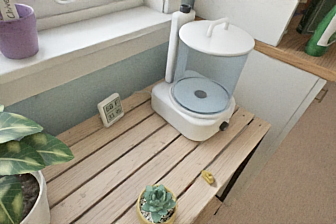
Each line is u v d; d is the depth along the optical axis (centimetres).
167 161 50.7
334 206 112.4
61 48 44.9
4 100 43.1
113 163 50.5
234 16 62.7
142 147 53.0
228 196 103.8
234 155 53.6
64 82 50.9
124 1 62.6
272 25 56.9
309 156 134.5
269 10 55.8
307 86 57.8
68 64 49.1
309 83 57.1
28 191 33.7
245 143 56.7
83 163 48.6
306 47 57.3
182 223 41.2
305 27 65.2
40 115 52.5
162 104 56.9
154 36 65.2
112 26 54.7
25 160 25.6
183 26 47.9
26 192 33.6
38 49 42.9
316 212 109.2
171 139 55.6
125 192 44.6
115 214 41.3
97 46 48.4
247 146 56.1
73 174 46.5
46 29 50.4
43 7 49.1
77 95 57.5
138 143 54.3
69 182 45.2
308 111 165.9
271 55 59.9
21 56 40.3
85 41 47.9
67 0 52.1
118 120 58.9
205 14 68.7
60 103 54.9
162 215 36.7
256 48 61.8
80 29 51.9
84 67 52.7
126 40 53.7
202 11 69.0
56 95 52.8
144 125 58.3
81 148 51.4
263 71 64.1
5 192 24.6
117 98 55.6
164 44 73.2
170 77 59.3
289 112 64.3
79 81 55.6
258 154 79.5
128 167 48.8
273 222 103.8
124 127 57.2
